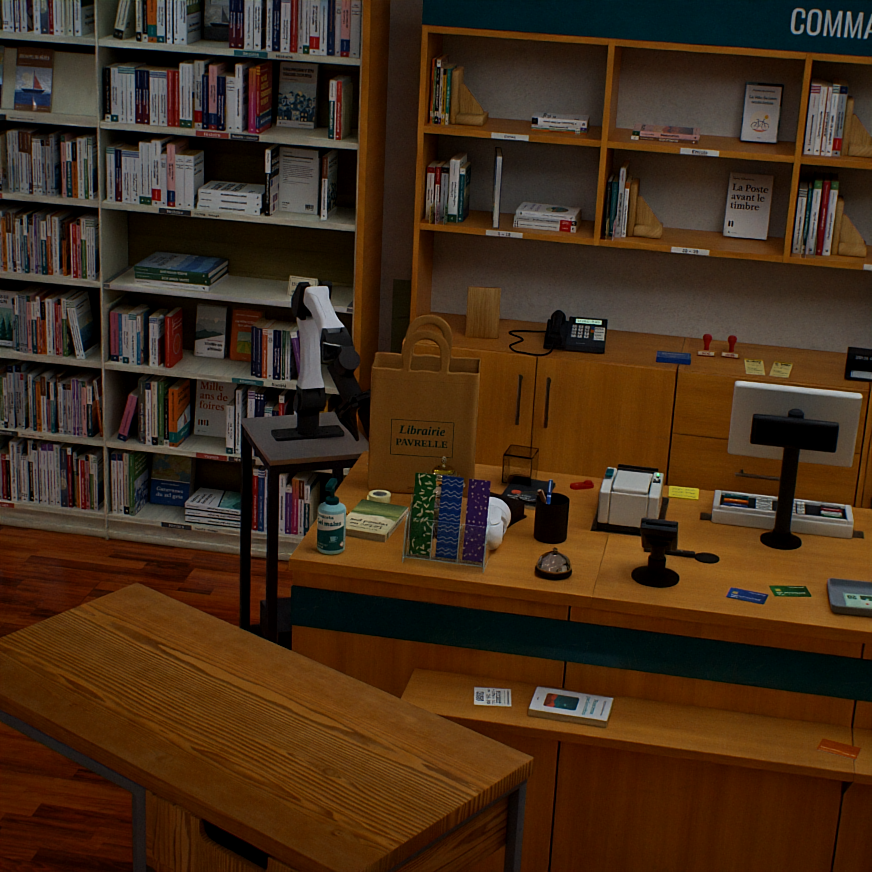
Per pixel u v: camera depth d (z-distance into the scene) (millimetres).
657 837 4079
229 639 3466
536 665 3998
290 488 6116
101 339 6046
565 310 5946
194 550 6254
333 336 4568
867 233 5662
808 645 3849
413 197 5940
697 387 5538
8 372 6188
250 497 5081
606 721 3831
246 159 5995
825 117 5371
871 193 5619
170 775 2982
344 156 5923
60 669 3318
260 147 5972
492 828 3112
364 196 5681
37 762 4860
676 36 5326
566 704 3893
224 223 6086
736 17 5273
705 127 5656
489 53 5718
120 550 6225
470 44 5721
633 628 3920
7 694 3218
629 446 5646
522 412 5682
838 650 3839
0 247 6049
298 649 4108
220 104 5713
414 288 5756
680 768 4009
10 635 3439
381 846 2810
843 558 4145
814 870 4025
